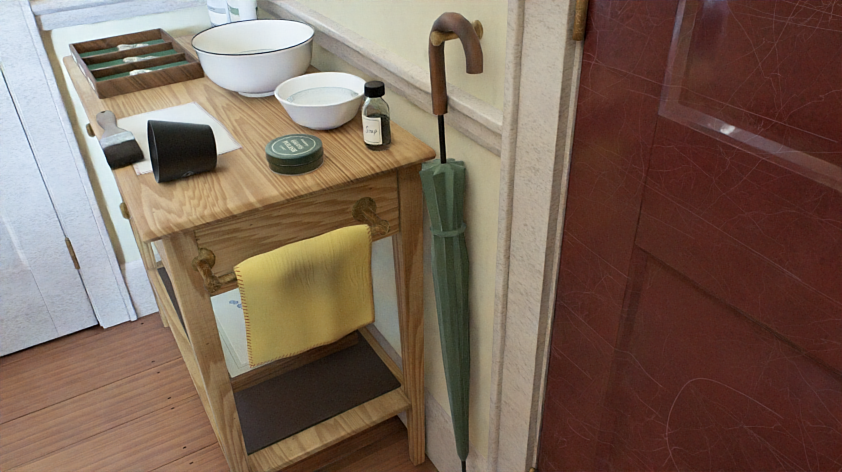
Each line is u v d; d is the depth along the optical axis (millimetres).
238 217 927
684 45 592
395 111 1121
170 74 1275
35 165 1575
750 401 645
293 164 939
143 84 1256
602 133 705
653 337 739
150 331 1832
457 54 902
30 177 1581
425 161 1080
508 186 848
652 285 722
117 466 1457
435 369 1316
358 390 1346
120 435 1529
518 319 942
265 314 934
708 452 718
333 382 1366
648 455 811
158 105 1195
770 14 511
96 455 1483
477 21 835
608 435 878
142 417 1573
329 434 1263
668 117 623
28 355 1764
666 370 736
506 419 1071
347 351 1443
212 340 996
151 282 1705
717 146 585
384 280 1413
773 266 573
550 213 804
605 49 665
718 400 682
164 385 1658
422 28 961
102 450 1495
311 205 981
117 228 1750
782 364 604
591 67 689
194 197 908
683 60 599
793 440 615
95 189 1673
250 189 922
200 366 1009
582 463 942
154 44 1421
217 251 935
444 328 1069
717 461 710
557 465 1006
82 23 1480
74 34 1490
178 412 1583
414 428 1369
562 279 849
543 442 1023
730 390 663
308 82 1138
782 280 569
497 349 1004
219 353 1015
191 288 934
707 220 619
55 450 1499
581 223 781
